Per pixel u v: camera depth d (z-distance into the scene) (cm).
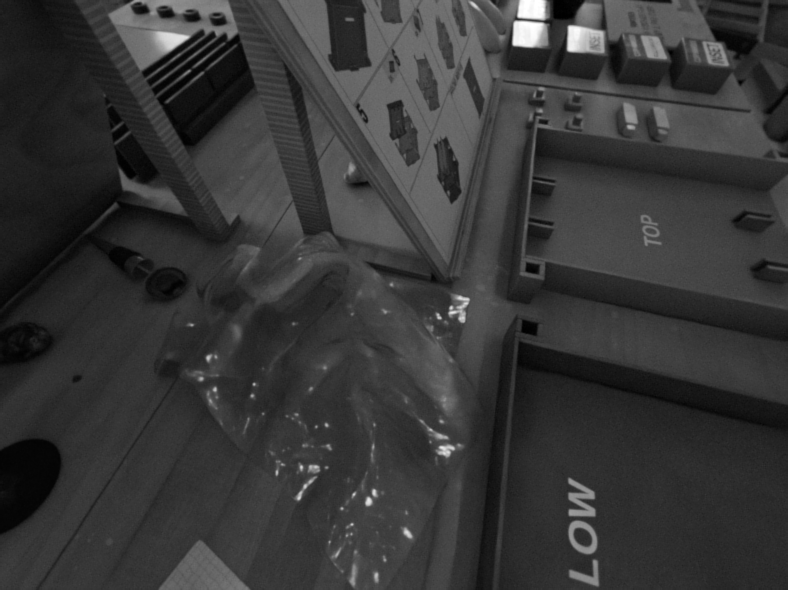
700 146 52.5
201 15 78.1
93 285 37.6
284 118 28.5
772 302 36.6
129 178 46.6
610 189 46.4
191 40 58.4
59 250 39.1
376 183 28.8
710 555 24.5
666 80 63.5
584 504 26.0
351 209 44.5
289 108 27.6
